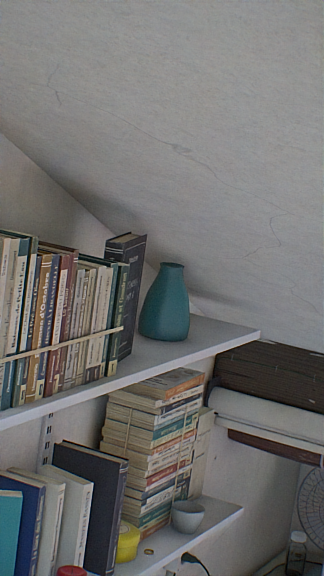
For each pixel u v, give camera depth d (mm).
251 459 3563
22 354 1958
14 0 1573
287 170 1849
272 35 1424
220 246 2395
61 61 1725
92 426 2666
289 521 3983
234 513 2883
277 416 3044
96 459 2423
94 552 2447
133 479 2620
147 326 2565
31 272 1943
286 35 1412
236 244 2343
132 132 1916
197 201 2156
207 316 3078
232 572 3613
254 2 1359
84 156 2121
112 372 2246
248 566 3725
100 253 2545
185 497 2814
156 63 1618
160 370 2376
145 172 2094
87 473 2436
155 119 1825
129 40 1575
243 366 3146
